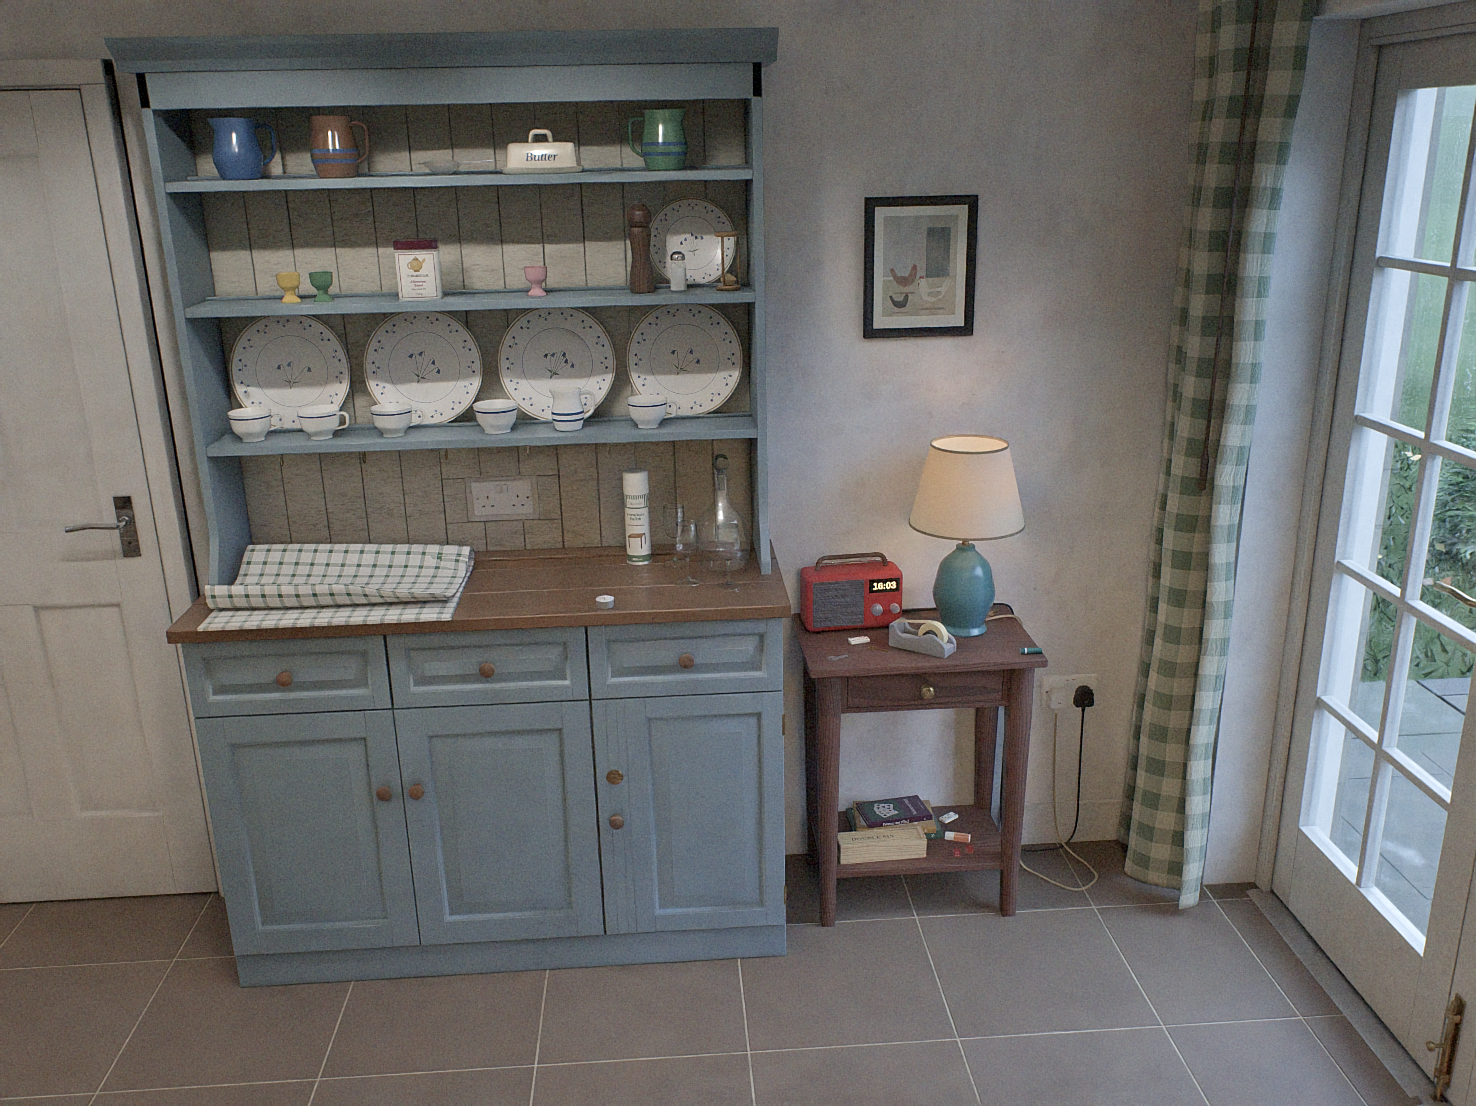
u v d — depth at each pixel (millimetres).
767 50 2559
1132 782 3327
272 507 3009
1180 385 2874
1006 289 2984
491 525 3059
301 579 2851
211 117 2733
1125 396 3085
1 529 2957
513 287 2888
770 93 2812
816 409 3043
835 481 3103
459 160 2794
